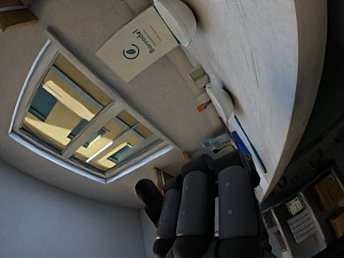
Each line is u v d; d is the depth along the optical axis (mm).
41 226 750
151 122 814
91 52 466
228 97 276
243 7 69
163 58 566
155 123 826
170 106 762
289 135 123
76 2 307
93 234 1185
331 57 364
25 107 553
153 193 98
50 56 446
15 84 406
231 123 514
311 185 994
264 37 74
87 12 350
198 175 76
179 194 85
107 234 1336
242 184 55
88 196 1414
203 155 86
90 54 470
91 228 1217
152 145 1076
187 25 148
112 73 557
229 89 262
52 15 301
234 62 156
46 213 876
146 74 602
